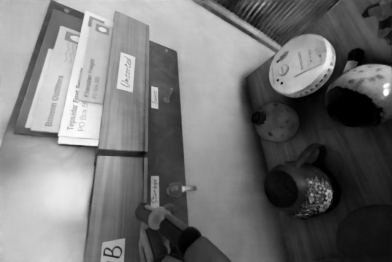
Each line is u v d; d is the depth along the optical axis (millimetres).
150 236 134
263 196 438
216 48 572
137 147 256
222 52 584
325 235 332
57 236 205
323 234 335
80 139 245
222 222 347
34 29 287
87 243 188
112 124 248
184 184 319
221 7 689
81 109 250
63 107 243
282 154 425
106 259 191
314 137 370
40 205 207
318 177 286
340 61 349
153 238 132
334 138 340
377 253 168
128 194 227
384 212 167
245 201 400
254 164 464
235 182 404
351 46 337
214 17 644
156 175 297
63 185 225
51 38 280
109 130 243
